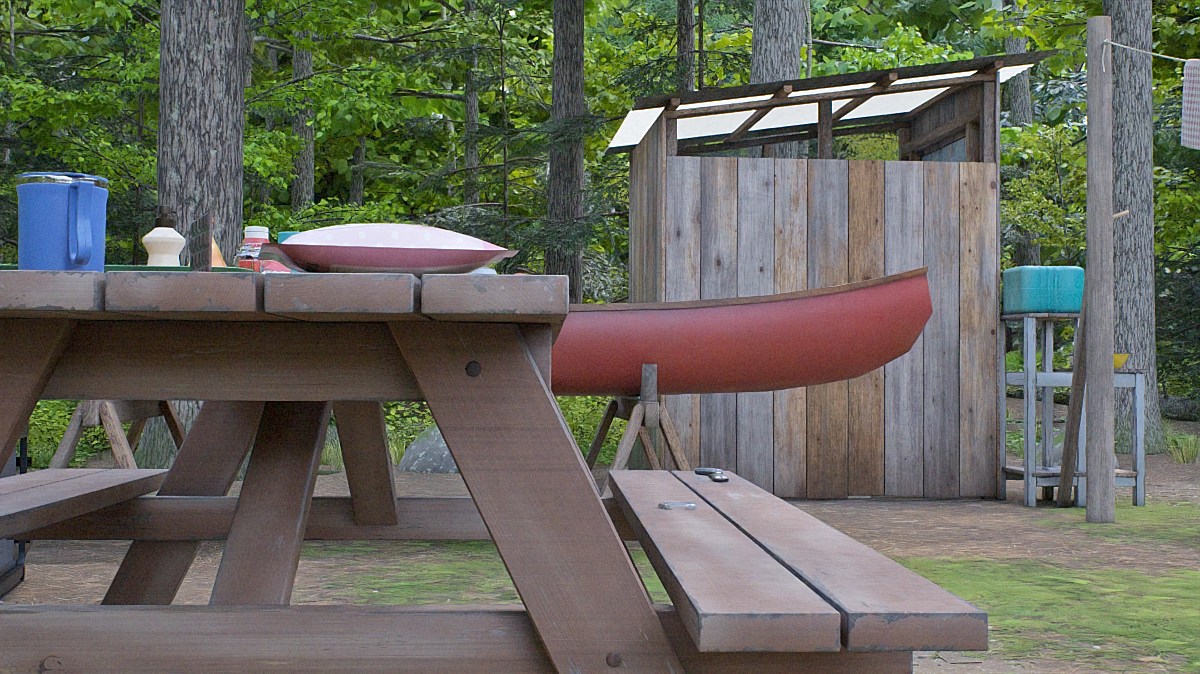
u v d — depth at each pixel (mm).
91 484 2658
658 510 2231
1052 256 40848
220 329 1513
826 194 6946
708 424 6862
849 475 6922
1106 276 6004
